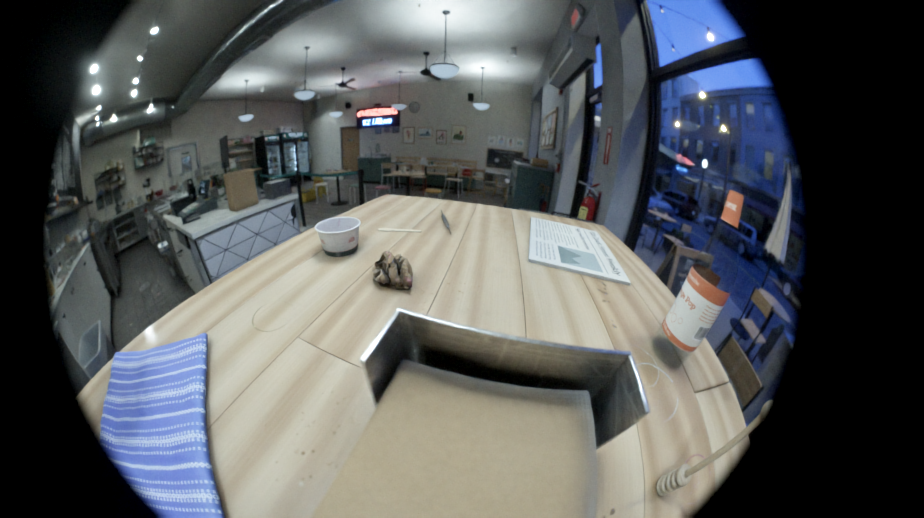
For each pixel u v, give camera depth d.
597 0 0.707
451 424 0.089
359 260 0.343
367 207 0.624
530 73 4.013
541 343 0.099
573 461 0.058
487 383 0.111
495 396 0.103
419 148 6.722
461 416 0.093
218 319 0.187
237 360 0.147
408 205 0.652
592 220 1.418
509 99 5.271
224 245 1.012
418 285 0.288
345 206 4.536
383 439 0.080
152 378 0.075
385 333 0.107
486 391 0.106
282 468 0.077
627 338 0.180
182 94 2.088
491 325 0.222
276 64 3.146
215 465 0.054
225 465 0.058
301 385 0.143
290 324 0.205
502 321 0.227
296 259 0.334
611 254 0.373
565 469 0.056
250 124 5.371
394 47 3.324
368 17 2.145
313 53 3.102
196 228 0.844
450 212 0.599
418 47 3.346
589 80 1.751
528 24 2.020
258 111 5.483
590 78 1.725
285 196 1.448
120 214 1.722
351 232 0.342
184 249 1.048
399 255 0.291
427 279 0.302
